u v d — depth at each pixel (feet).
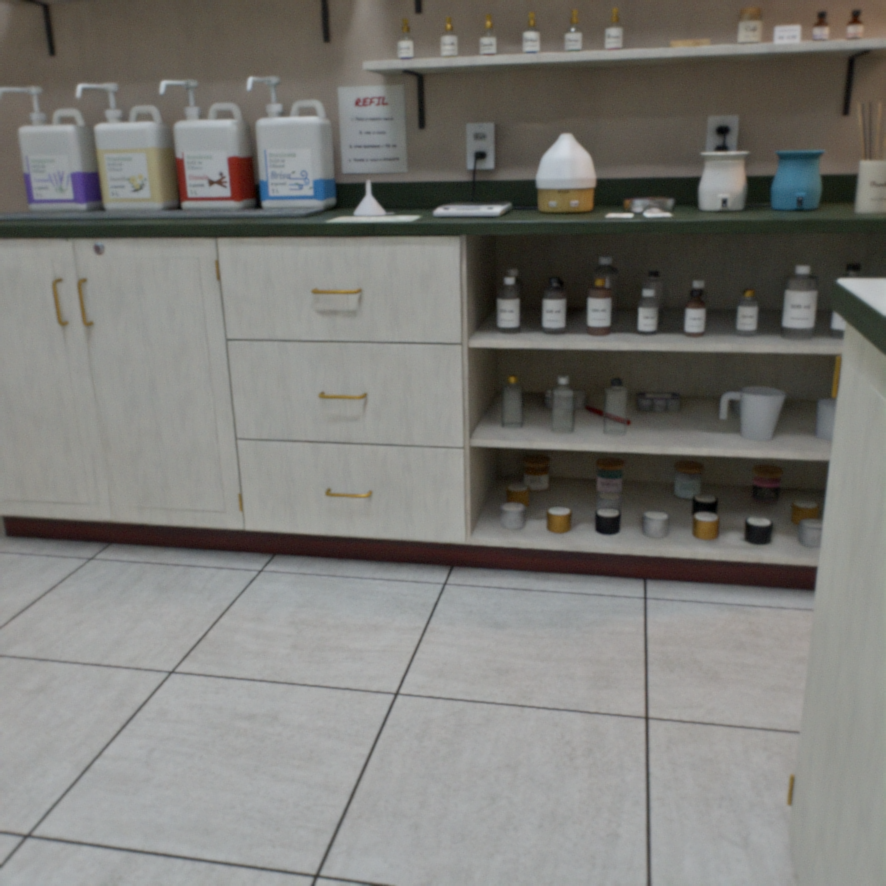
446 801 5.128
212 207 8.352
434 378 7.252
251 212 7.805
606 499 7.993
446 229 6.817
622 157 8.064
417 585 7.659
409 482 7.573
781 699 5.979
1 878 4.661
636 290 8.327
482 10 7.926
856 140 7.656
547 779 5.285
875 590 2.987
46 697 6.209
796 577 7.390
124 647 6.813
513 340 7.133
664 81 7.811
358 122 8.417
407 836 4.875
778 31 7.013
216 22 8.408
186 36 8.501
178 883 4.600
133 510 8.201
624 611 7.150
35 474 8.282
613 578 7.693
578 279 8.401
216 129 8.117
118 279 7.526
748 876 4.553
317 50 8.304
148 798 5.212
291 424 7.627
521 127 8.156
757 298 8.138
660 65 7.779
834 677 3.504
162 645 6.827
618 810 5.025
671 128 7.913
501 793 5.180
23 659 6.686
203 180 8.282
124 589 7.721
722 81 7.722
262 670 6.466
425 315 7.109
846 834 3.231
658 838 4.815
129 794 5.249
